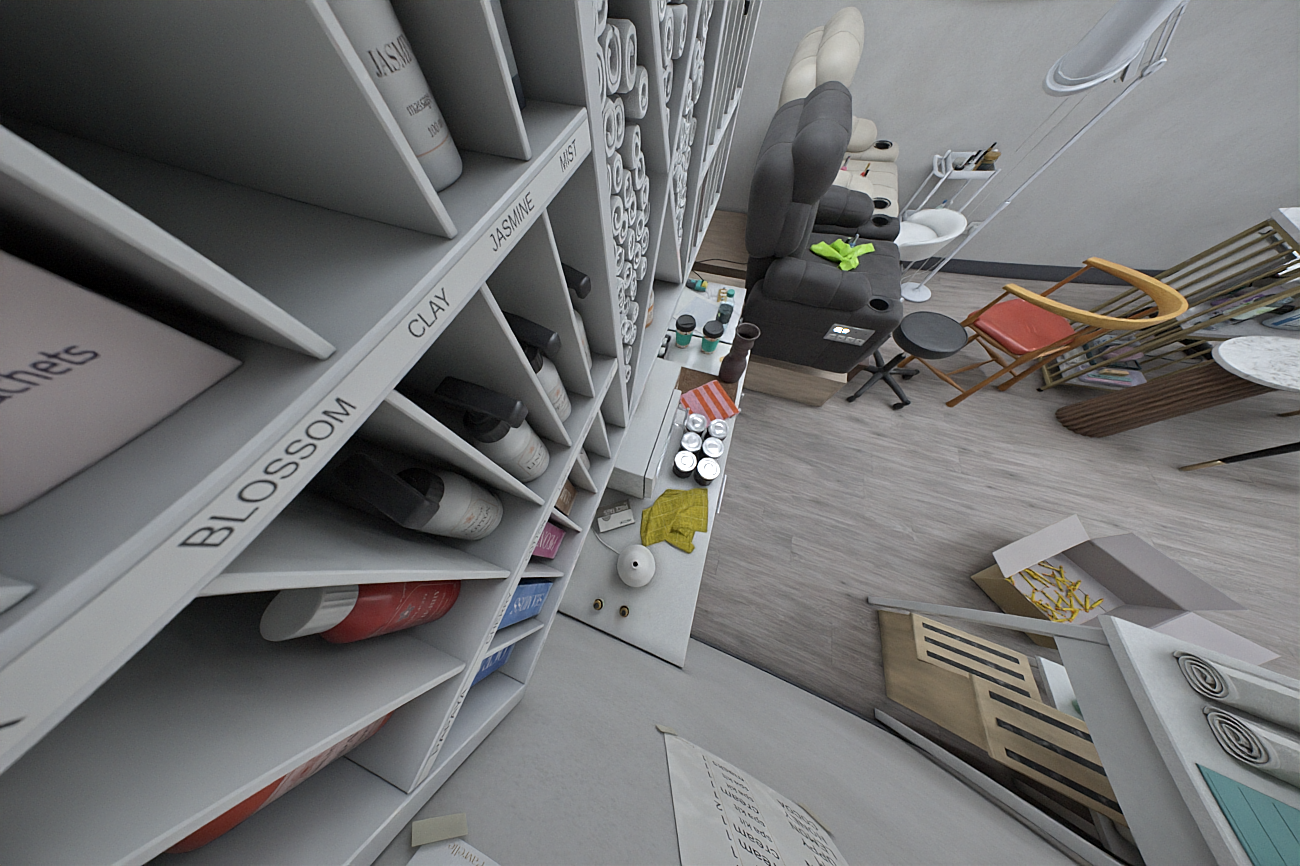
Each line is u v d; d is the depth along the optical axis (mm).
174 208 125
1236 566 1702
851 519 1825
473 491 225
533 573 300
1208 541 1750
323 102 90
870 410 2161
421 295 105
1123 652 834
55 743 112
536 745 313
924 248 2079
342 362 89
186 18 87
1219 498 1843
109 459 77
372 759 205
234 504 78
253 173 124
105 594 67
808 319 1557
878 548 1749
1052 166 2160
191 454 76
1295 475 1893
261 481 81
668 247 523
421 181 100
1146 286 1657
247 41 85
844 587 1666
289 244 115
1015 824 919
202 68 97
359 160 101
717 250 2611
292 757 121
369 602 172
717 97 528
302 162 110
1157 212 2242
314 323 96
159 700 130
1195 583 1476
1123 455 1959
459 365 216
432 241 115
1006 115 2040
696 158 490
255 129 107
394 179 102
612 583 918
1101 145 2066
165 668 144
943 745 1400
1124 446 1984
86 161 139
